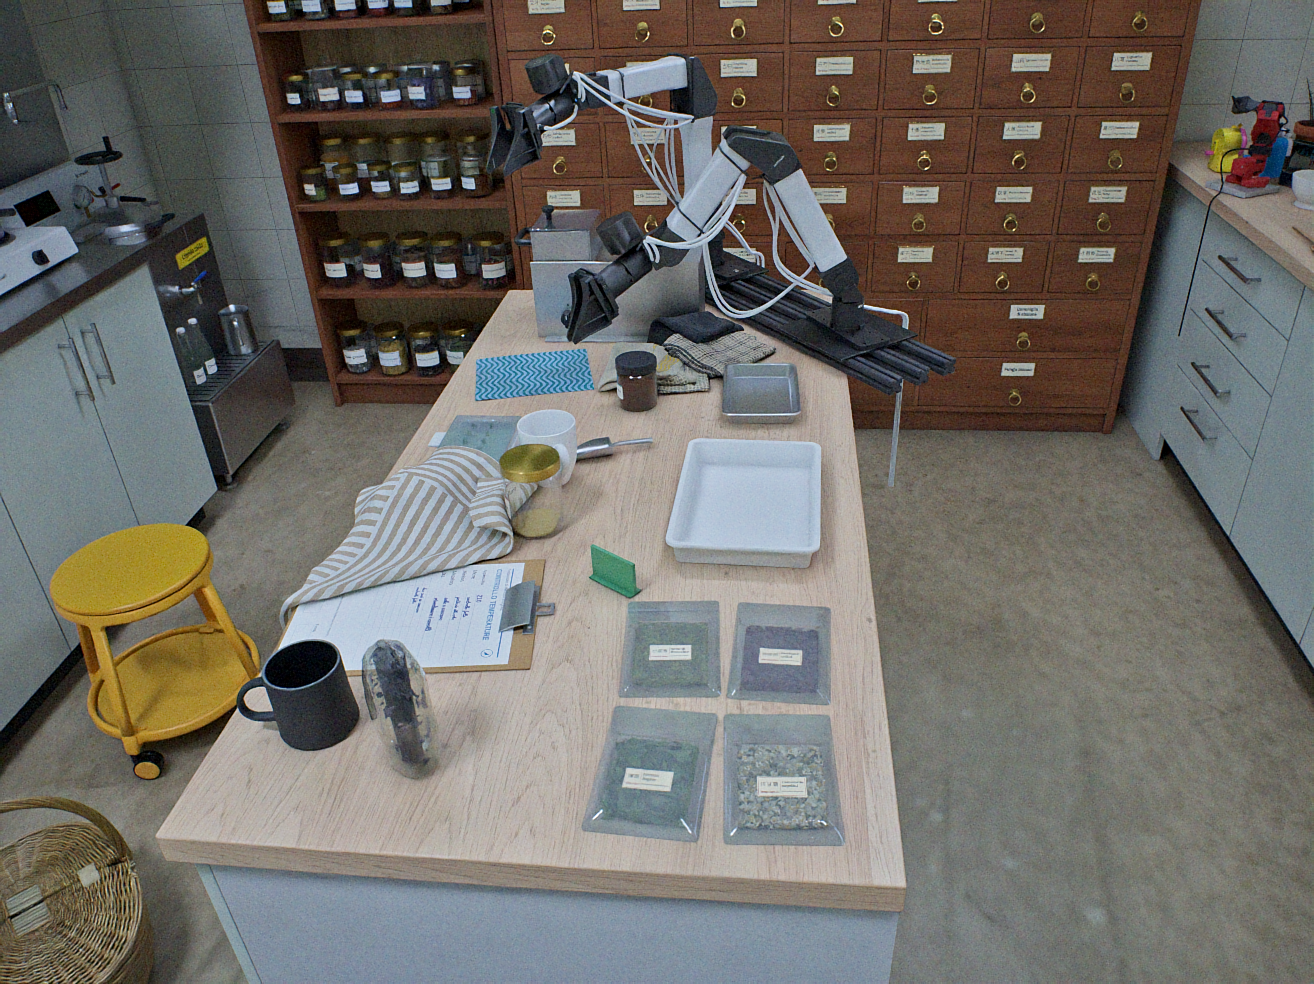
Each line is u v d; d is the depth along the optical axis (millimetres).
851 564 1370
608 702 1160
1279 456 2430
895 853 965
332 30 3410
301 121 3285
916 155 3004
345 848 997
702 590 1334
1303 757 2164
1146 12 2734
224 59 3513
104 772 2274
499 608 1313
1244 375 2624
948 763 2201
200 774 1088
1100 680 2401
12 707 2285
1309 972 1743
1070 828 2036
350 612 1318
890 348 1952
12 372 2267
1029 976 1767
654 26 2891
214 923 1926
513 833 1005
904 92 2914
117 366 2640
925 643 2544
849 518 1466
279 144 3330
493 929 1055
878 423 3505
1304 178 2686
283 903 1072
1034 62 2831
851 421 1721
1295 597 2339
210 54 3509
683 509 1467
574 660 1225
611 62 2956
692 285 1999
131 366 2699
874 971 1024
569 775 1068
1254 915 1845
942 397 3412
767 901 965
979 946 1822
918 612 2650
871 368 1827
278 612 2762
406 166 3368
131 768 2282
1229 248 2722
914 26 2818
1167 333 3162
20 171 3090
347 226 3780
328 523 3141
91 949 1685
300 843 1004
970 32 2810
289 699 1071
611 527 1472
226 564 2971
